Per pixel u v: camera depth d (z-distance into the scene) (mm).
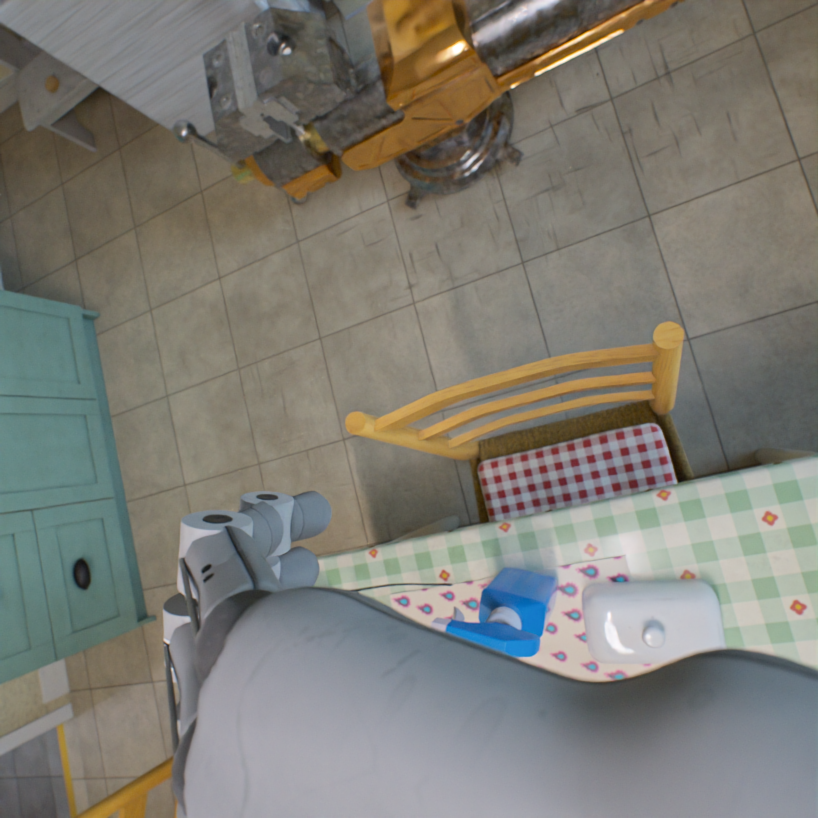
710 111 1312
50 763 2148
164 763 1064
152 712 1951
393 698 104
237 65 1177
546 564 697
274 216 1792
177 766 142
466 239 1541
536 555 702
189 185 1934
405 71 1146
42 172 2236
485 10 1124
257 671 119
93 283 2109
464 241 1543
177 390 1935
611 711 93
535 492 971
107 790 2027
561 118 1447
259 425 1797
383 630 119
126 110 2060
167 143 1978
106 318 2078
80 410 1882
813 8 1237
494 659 111
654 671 98
